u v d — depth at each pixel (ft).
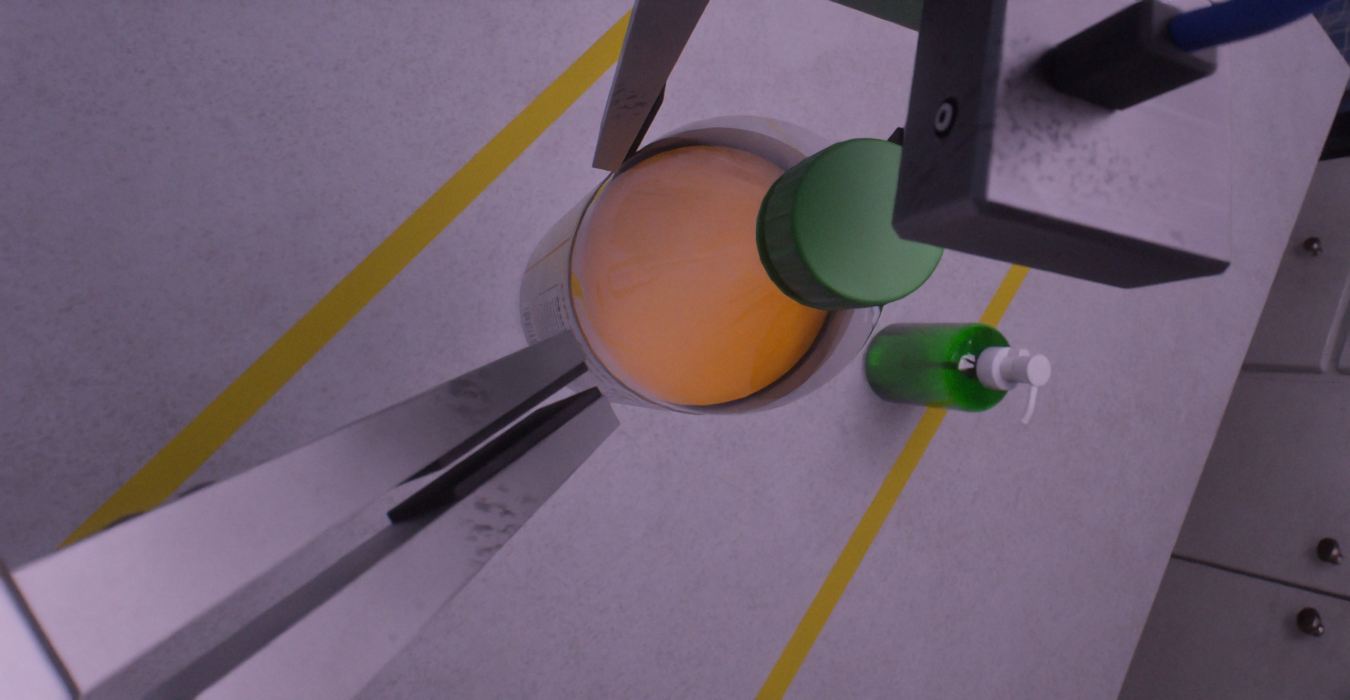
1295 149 3.585
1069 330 2.671
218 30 1.567
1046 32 0.383
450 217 1.734
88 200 1.430
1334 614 3.435
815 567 2.062
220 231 1.522
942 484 2.309
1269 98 3.535
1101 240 0.375
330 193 1.625
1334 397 4.142
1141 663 3.802
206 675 0.346
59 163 1.417
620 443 1.852
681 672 1.847
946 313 2.409
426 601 0.408
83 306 1.406
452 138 1.760
